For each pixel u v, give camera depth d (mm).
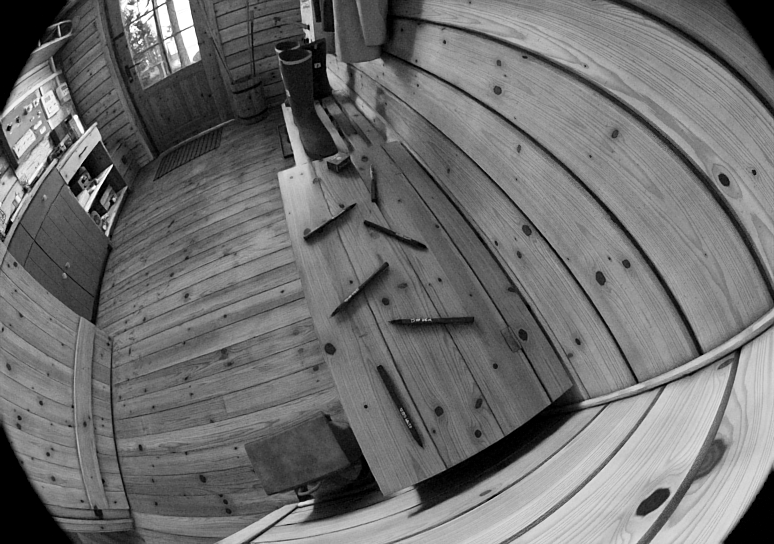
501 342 480
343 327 493
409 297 531
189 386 789
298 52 687
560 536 113
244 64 1616
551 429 424
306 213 651
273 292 1040
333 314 497
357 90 1069
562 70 263
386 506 418
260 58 1636
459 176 624
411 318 507
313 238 607
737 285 112
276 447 473
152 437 630
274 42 1570
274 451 467
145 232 1231
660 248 221
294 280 1076
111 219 1204
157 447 612
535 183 407
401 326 497
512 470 338
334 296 528
